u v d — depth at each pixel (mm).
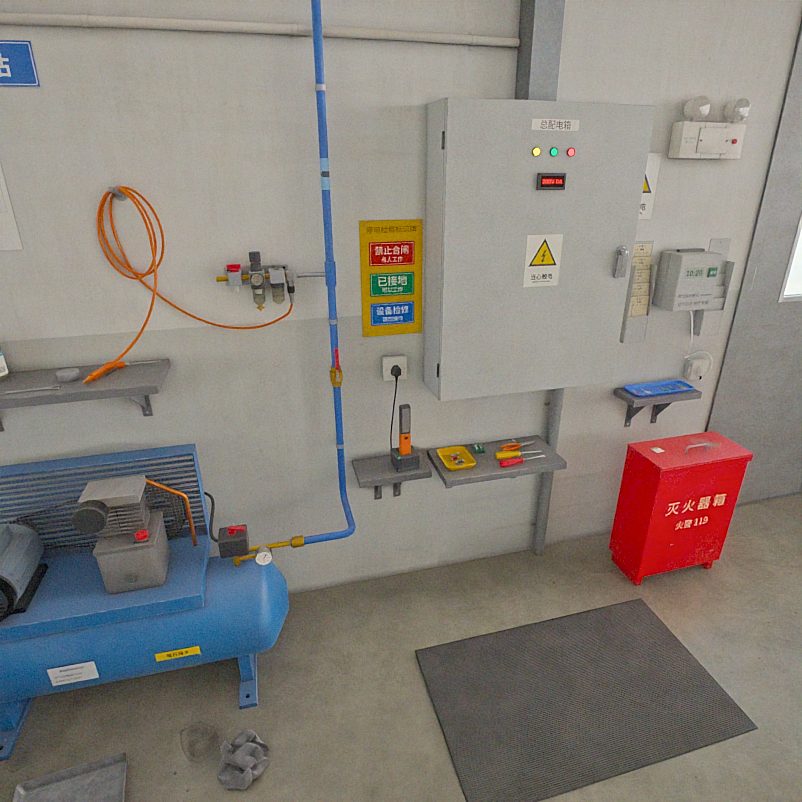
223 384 1828
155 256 1573
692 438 2245
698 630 2055
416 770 1576
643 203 1975
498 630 2067
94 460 1679
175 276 1656
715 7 1766
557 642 2005
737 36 1824
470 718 1725
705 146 1887
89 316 1635
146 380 1562
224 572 1723
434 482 2220
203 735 1675
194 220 1609
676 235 2068
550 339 1867
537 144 1592
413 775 1563
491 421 2177
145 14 1386
